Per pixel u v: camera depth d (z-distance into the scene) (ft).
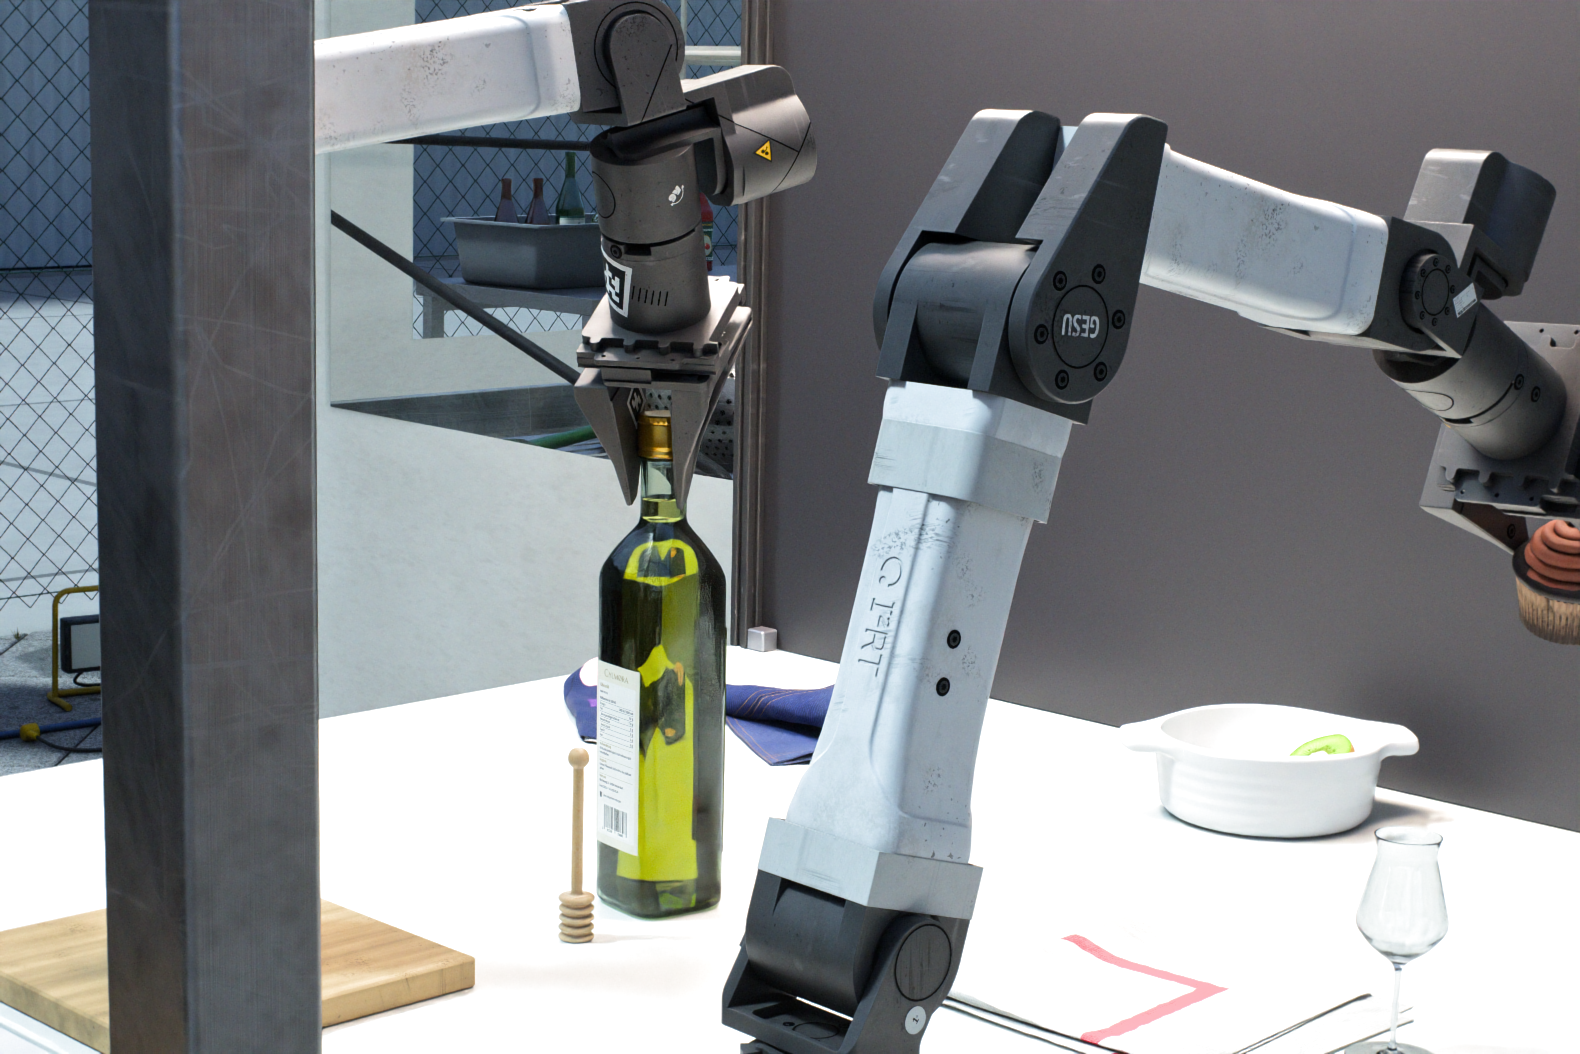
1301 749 6.067
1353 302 4.081
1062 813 5.983
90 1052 4.402
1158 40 6.489
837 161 7.277
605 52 4.715
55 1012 4.485
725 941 5.050
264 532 1.273
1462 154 4.377
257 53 1.235
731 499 8.048
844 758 3.650
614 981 4.813
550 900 5.276
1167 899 5.366
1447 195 4.362
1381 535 6.187
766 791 6.116
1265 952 5.047
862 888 3.565
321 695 9.806
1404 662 6.177
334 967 4.678
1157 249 3.786
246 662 1.275
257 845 1.293
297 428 1.278
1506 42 5.834
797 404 7.477
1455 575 6.060
